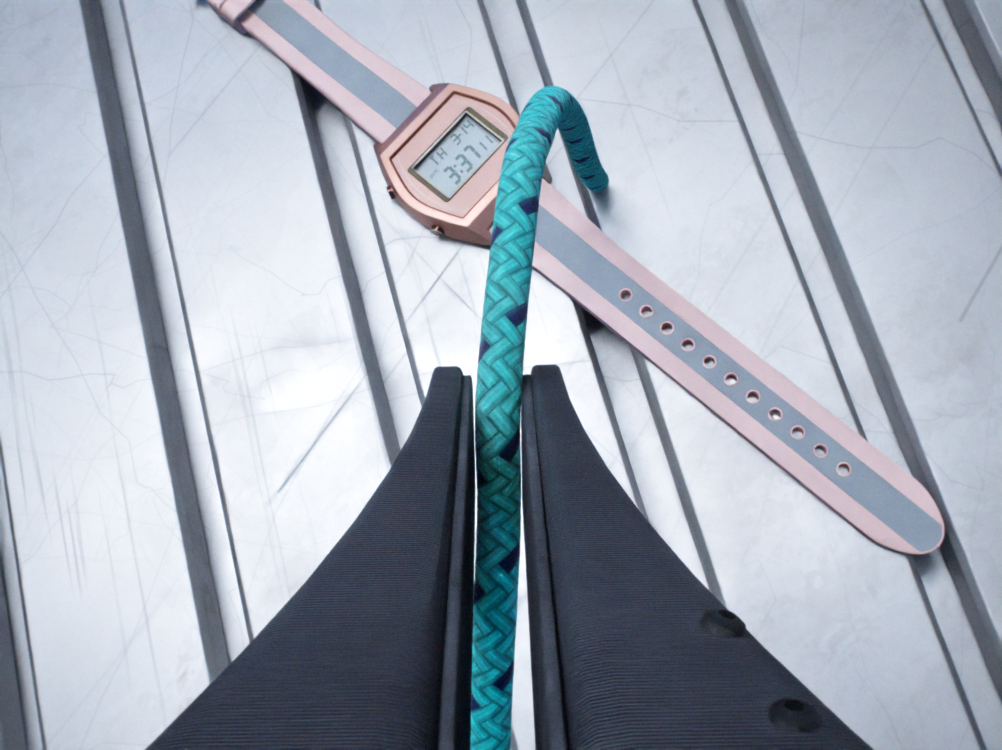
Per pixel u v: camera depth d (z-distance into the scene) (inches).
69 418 10.64
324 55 11.19
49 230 11.21
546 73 11.02
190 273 10.89
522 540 9.79
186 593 10.04
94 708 9.86
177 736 2.96
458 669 3.31
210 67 11.49
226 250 10.90
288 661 3.26
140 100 11.54
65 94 11.62
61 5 11.93
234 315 10.71
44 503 10.44
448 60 11.16
